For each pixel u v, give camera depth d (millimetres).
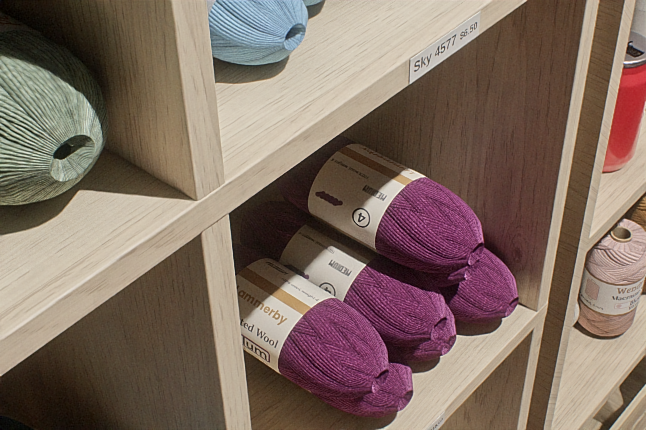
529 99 760
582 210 861
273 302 736
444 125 834
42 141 410
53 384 713
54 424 759
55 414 745
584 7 687
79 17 439
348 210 753
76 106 421
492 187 834
